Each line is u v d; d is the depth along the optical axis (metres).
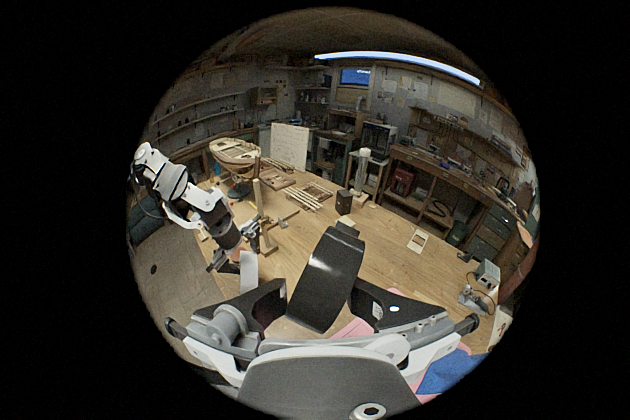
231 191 0.797
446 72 1.051
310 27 0.983
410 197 2.091
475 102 1.154
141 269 0.829
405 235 0.715
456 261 0.603
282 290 0.116
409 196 2.108
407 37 0.872
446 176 1.456
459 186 1.415
